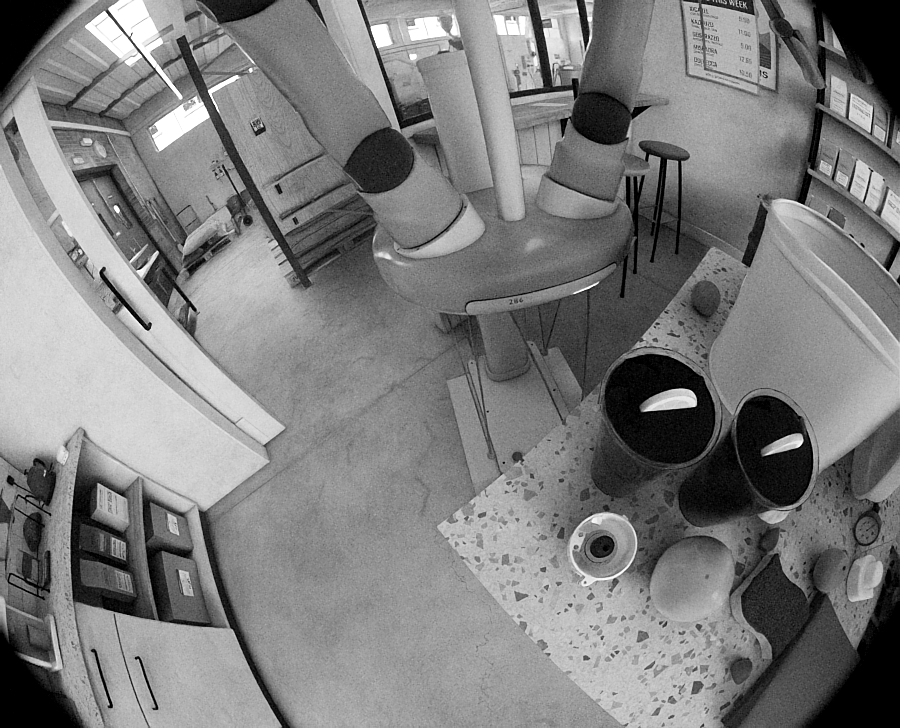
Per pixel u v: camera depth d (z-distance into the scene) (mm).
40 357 464
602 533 231
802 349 155
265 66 196
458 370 1557
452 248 480
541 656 721
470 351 1612
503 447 1034
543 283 453
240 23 132
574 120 403
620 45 237
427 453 1324
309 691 713
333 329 1991
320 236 2507
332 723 611
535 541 266
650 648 163
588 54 287
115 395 770
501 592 242
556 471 305
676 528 228
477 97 358
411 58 5694
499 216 526
